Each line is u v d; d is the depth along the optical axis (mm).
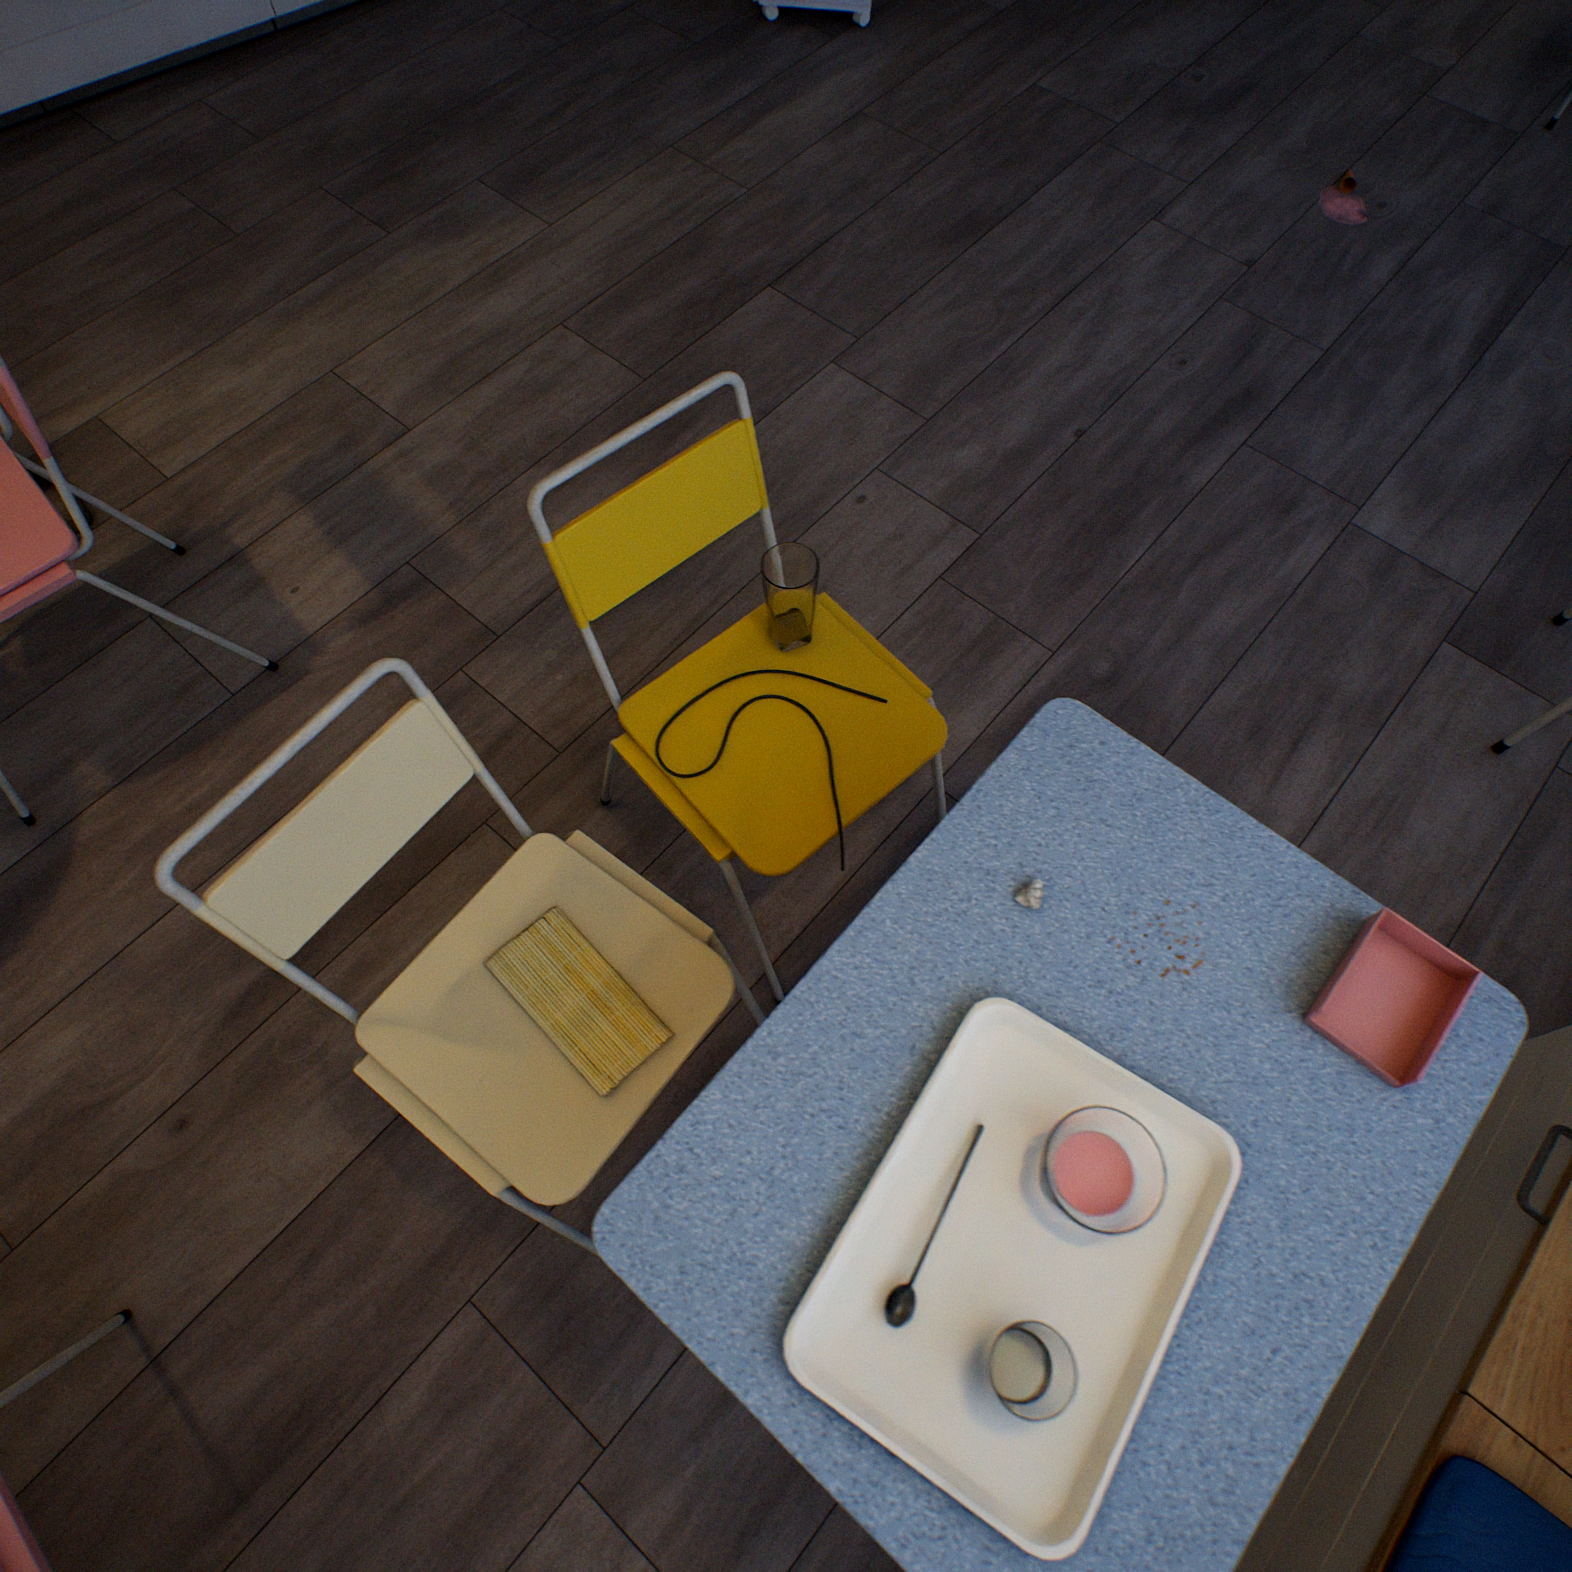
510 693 2089
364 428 2415
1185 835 1137
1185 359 2527
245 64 3082
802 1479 1490
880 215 2771
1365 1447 1269
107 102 2995
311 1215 1647
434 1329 1575
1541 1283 1203
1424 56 3122
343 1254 1622
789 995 1055
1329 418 2440
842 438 2405
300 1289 1599
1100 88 3038
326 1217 1646
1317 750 2035
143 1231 1635
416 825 1273
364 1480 1488
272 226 2744
